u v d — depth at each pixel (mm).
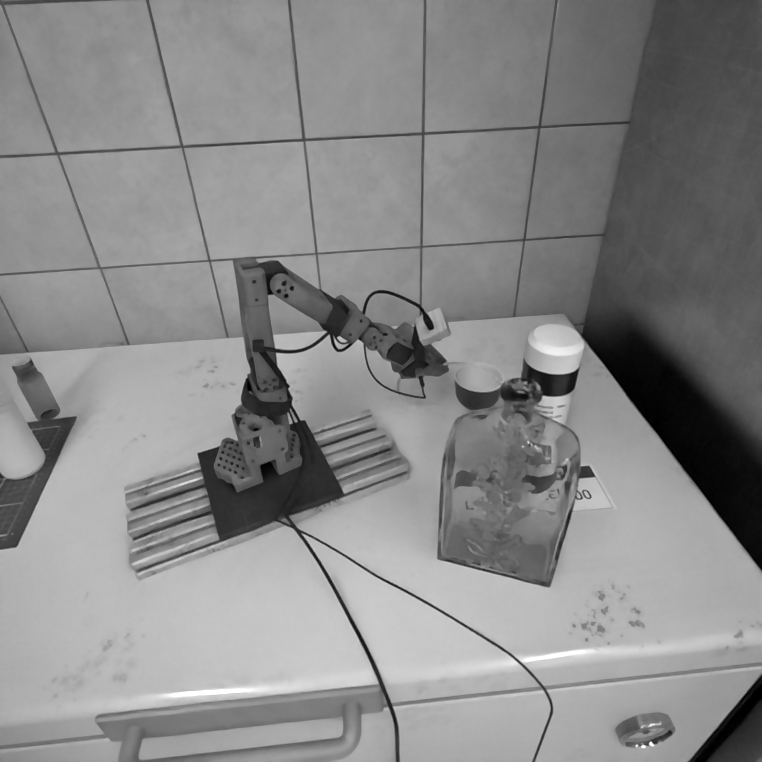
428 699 534
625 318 932
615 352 977
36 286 976
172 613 544
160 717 476
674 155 763
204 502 624
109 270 970
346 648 509
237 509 606
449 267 1025
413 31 793
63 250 941
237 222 938
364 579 569
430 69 824
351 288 1033
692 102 716
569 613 530
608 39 821
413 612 537
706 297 719
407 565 581
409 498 658
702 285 725
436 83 836
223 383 868
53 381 889
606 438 732
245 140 861
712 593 542
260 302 550
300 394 837
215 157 872
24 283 970
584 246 1024
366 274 1019
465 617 531
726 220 670
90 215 909
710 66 677
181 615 542
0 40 756
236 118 841
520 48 818
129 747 467
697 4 692
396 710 533
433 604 543
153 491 641
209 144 862
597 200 972
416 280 1036
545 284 1066
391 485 672
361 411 750
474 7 782
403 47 804
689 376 768
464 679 497
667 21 755
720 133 669
